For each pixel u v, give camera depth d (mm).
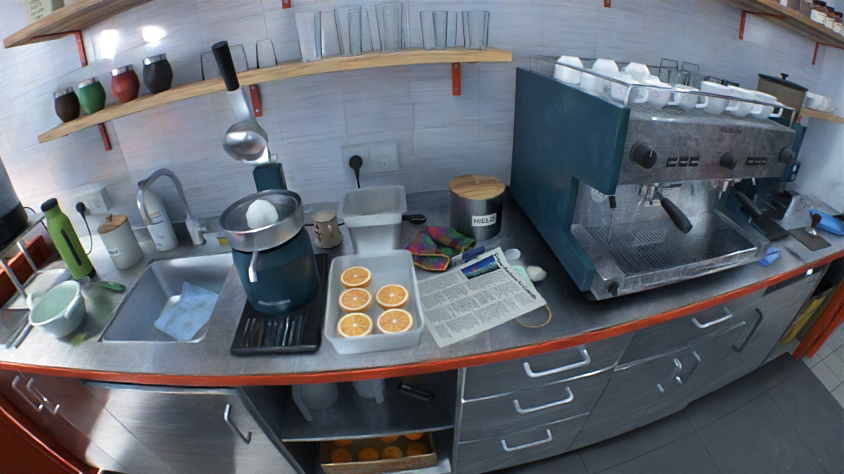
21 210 738
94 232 1073
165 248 1048
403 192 980
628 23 938
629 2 899
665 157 613
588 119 643
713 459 1068
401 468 1124
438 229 1014
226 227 694
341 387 1058
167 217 1029
